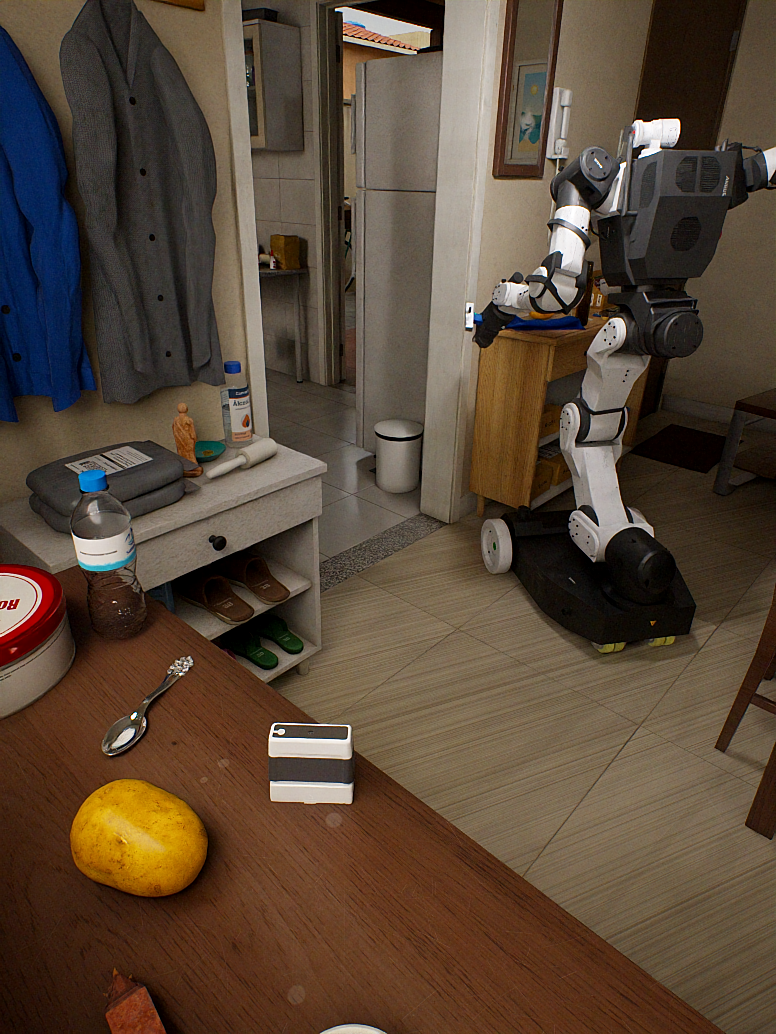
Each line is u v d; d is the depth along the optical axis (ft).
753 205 11.647
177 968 1.498
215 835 1.795
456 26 6.787
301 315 14.775
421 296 9.302
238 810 1.866
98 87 3.876
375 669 6.356
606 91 8.580
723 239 12.116
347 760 1.817
